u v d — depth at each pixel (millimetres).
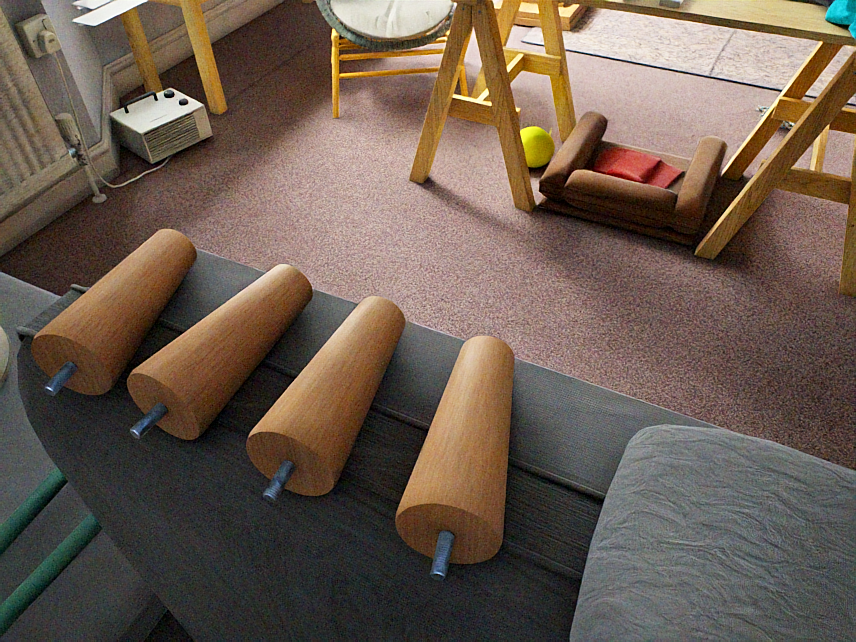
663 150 2180
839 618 277
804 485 317
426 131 1936
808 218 1908
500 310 1671
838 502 313
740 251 1811
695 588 288
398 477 376
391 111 2404
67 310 410
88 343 392
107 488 448
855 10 1271
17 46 1657
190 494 399
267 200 2029
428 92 2501
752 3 1385
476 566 344
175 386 364
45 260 1850
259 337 414
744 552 295
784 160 1533
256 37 2895
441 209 1977
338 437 351
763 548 296
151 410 377
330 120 2368
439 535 323
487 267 1788
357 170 2136
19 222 1886
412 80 2573
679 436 350
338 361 380
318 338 458
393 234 1898
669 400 1461
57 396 436
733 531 303
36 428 451
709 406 1447
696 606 281
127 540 527
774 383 1488
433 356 444
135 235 1921
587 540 347
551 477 372
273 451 350
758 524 304
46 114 1781
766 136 1924
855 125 1784
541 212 1956
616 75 2565
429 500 310
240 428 400
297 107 2441
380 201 2013
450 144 2235
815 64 1749
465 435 340
